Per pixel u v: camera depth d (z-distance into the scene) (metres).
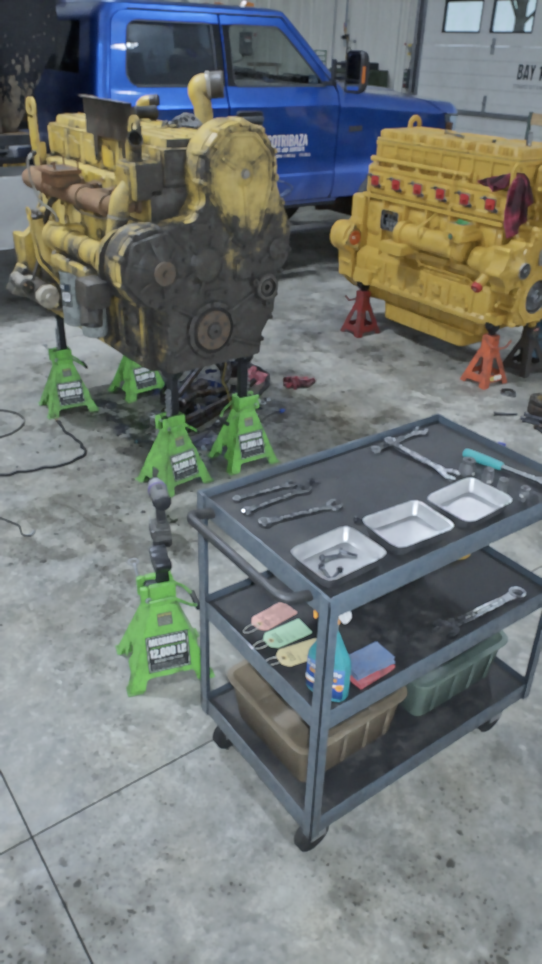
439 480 1.995
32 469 3.686
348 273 5.557
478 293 4.684
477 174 4.574
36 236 3.628
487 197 4.469
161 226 3.023
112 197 3.009
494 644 2.316
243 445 3.737
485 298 4.649
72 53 10.448
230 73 5.810
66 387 4.223
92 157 3.463
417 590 2.119
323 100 6.335
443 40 9.879
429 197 4.860
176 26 5.876
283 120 6.181
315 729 1.704
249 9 5.820
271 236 3.328
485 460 2.059
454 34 9.724
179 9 5.498
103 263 3.033
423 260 5.031
